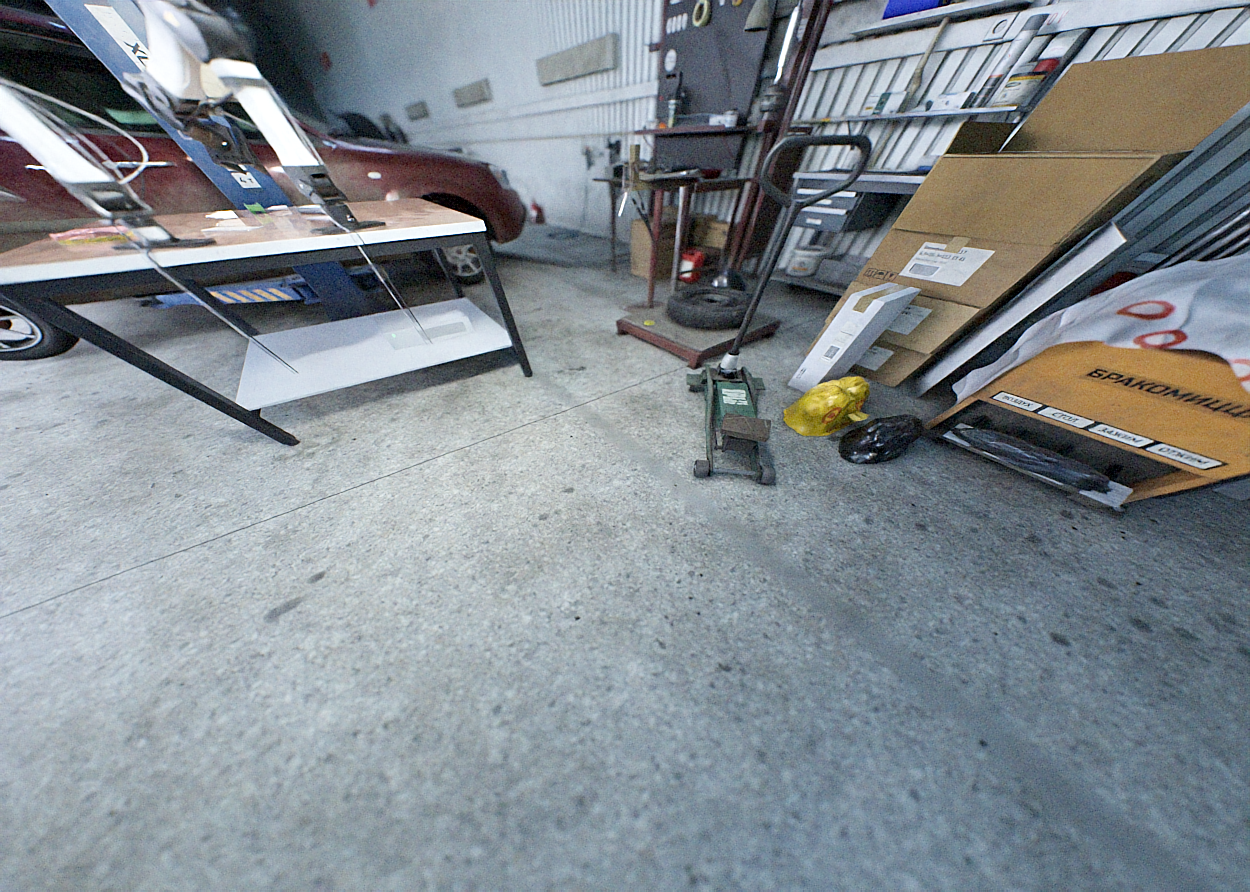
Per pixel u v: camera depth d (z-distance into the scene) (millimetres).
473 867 510
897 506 1003
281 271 2028
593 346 1845
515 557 897
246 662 721
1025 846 517
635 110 2797
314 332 1564
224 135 838
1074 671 686
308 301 1936
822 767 586
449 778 583
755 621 767
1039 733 615
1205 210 1251
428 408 1424
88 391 1570
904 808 548
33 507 1051
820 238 2290
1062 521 955
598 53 2685
